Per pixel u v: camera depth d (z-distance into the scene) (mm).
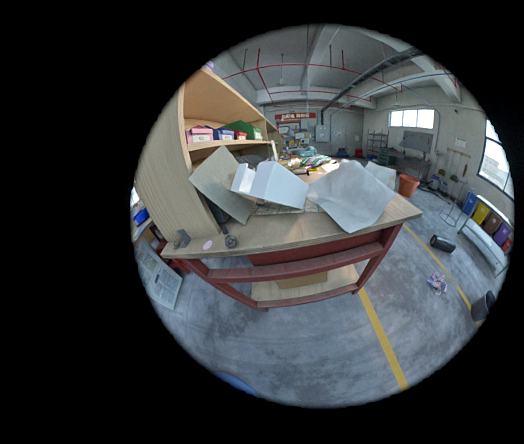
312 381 215
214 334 320
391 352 325
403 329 440
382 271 872
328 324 559
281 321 558
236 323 466
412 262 897
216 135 195
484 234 679
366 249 369
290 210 257
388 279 801
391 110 3368
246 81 1593
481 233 714
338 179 274
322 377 243
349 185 249
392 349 342
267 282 632
